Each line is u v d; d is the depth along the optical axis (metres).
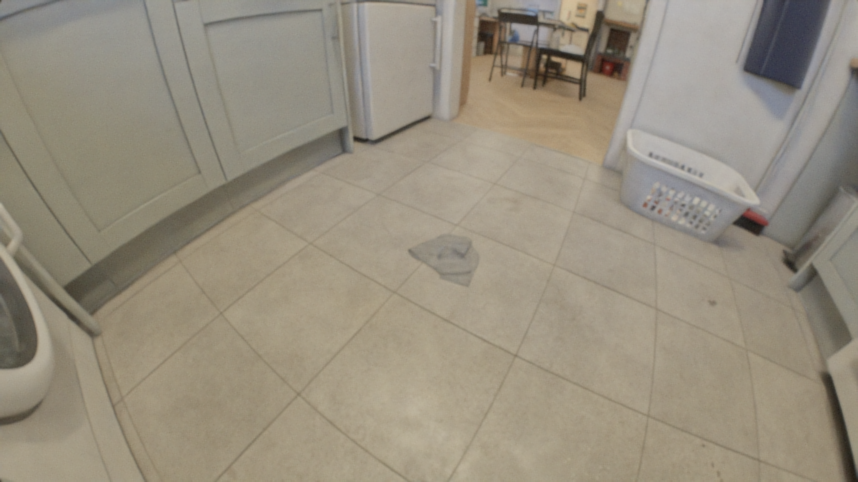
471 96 2.286
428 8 1.266
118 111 0.492
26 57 0.257
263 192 1.069
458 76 1.607
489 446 0.459
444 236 0.898
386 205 1.021
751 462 0.347
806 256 0.721
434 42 1.469
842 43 0.419
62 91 0.355
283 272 0.767
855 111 0.481
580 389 0.535
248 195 1.014
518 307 0.702
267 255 0.815
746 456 0.360
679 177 0.846
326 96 1.083
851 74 0.443
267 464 0.407
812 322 0.577
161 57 0.525
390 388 0.543
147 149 0.598
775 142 0.787
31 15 0.229
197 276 0.735
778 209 0.882
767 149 0.824
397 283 0.754
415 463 0.435
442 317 0.678
